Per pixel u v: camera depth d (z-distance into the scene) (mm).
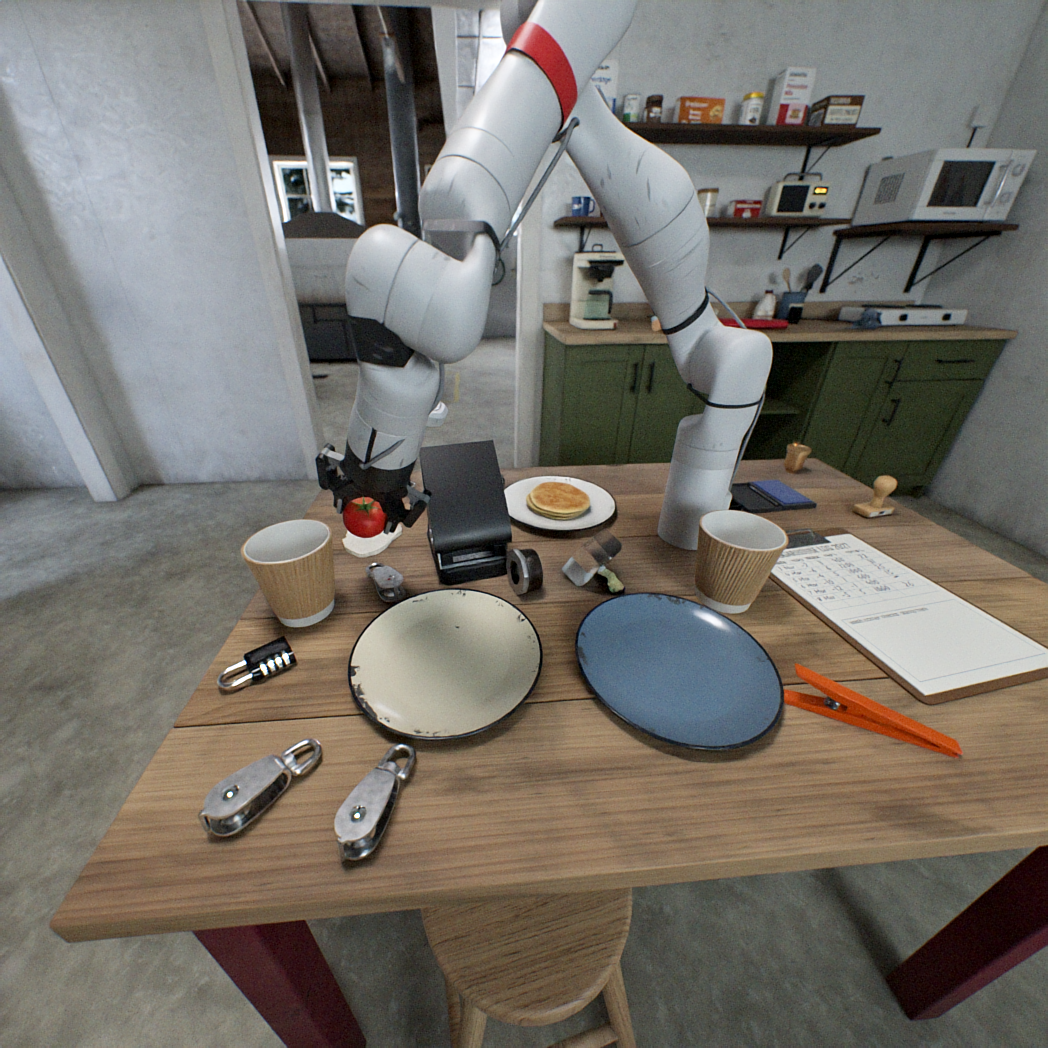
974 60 2036
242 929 405
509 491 879
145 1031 772
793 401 2312
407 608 581
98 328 2279
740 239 2315
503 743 430
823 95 2054
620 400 2096
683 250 490
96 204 2036
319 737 435
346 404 4256
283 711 461
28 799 1107
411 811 376
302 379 2469
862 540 741
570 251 2280
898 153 2187
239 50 1859
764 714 442
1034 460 2056
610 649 530
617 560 697
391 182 6970
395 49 4196
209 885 331
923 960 752
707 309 604
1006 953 633
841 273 2328
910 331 2035
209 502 2496
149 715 1314
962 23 1970
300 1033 555
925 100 2093
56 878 964
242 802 356
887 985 821
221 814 346
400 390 366
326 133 6625
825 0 1899
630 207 468
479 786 394
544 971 515
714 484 664
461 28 3710
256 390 2488
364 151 6760
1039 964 845
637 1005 799
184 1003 801
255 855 348
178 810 377
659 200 459
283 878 335
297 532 592
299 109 4959
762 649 512
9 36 1761
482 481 645
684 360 633
